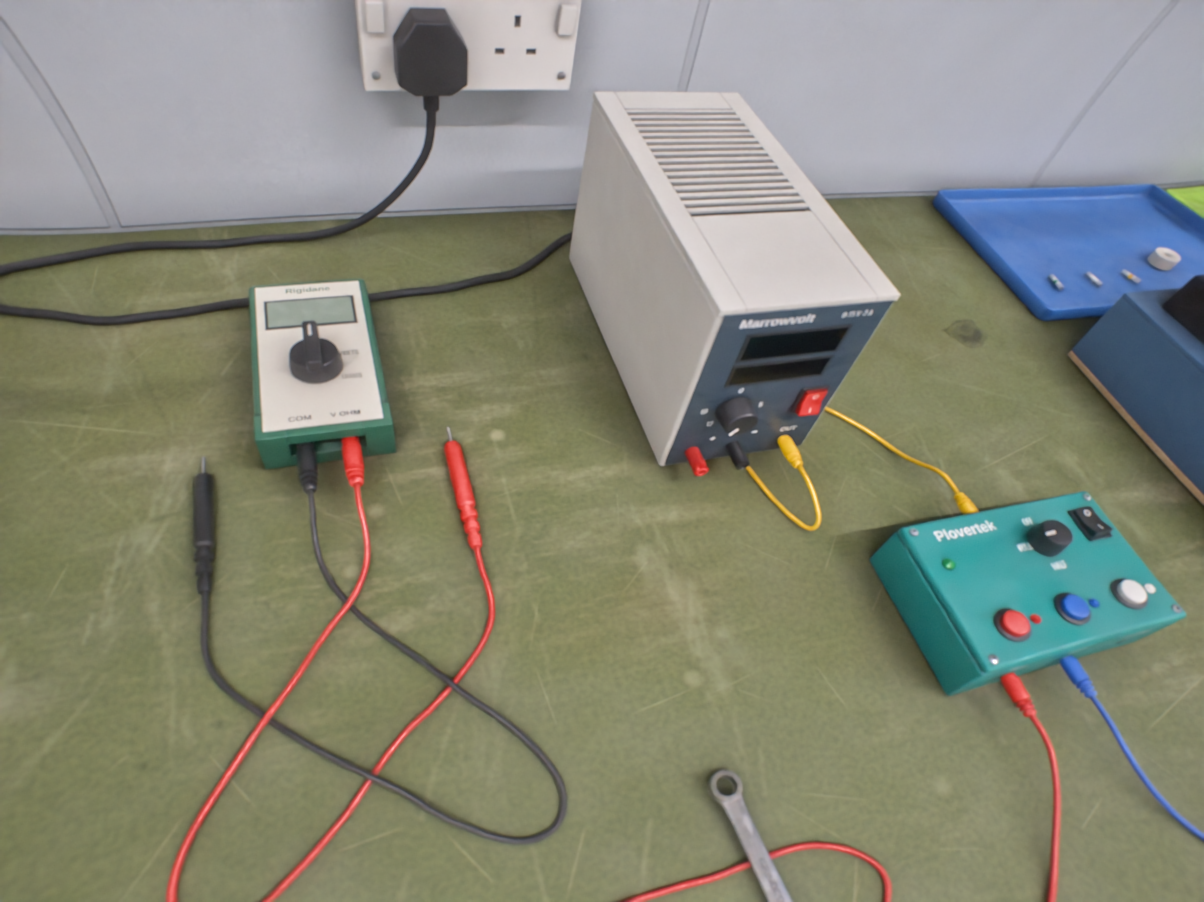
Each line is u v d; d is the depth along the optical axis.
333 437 0.465
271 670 0.400
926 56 0.667
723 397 0.466
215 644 0.403
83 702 0.375
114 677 0.384
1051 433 0.607
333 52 0.529
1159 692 0.471
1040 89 0.735
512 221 0.677
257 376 0.478
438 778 0.379
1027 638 0.422
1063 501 0.495
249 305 0.521
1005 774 0.422
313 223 0.635
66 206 0.568
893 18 0.626
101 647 0.393
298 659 0.405
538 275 0.635
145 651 0.395
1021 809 0.411
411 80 0.502
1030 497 0.559
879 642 0.464
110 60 0.497
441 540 0.464
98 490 0.450
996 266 0.736
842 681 0.444
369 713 0.393
